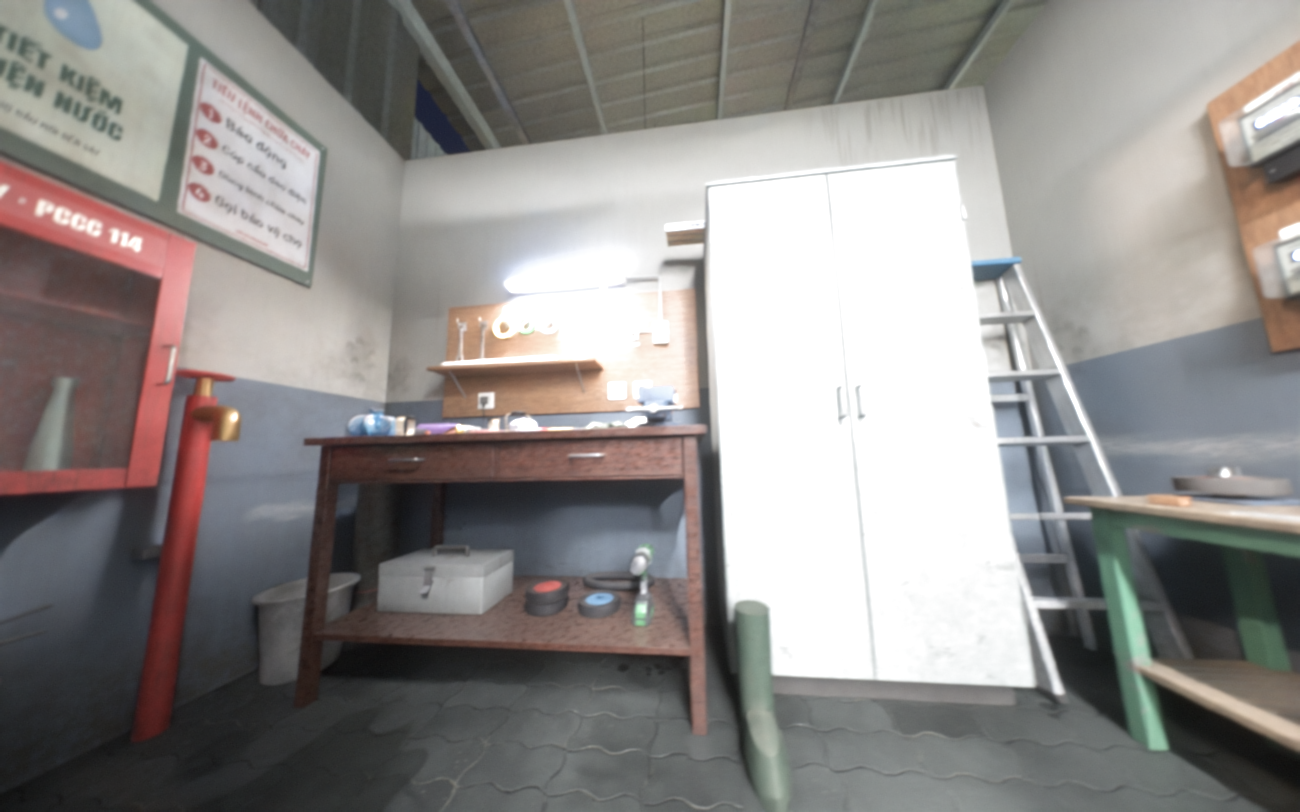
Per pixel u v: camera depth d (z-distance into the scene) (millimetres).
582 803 714
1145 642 833
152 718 919
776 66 3116
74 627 864
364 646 1345
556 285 1689
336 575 1375
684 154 1748
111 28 942
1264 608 815
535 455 1029
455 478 1050
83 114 893
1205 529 710
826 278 1118
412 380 1762
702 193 1709
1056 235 1317
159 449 882
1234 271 892
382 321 1764
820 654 981
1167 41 999
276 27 1402
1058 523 1265
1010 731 869
